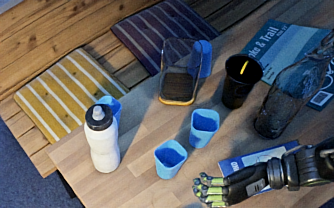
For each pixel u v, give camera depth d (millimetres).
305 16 882
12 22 1115
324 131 769
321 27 861
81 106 1231
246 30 912
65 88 1273
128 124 898
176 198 805
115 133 705
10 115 1355
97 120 666
